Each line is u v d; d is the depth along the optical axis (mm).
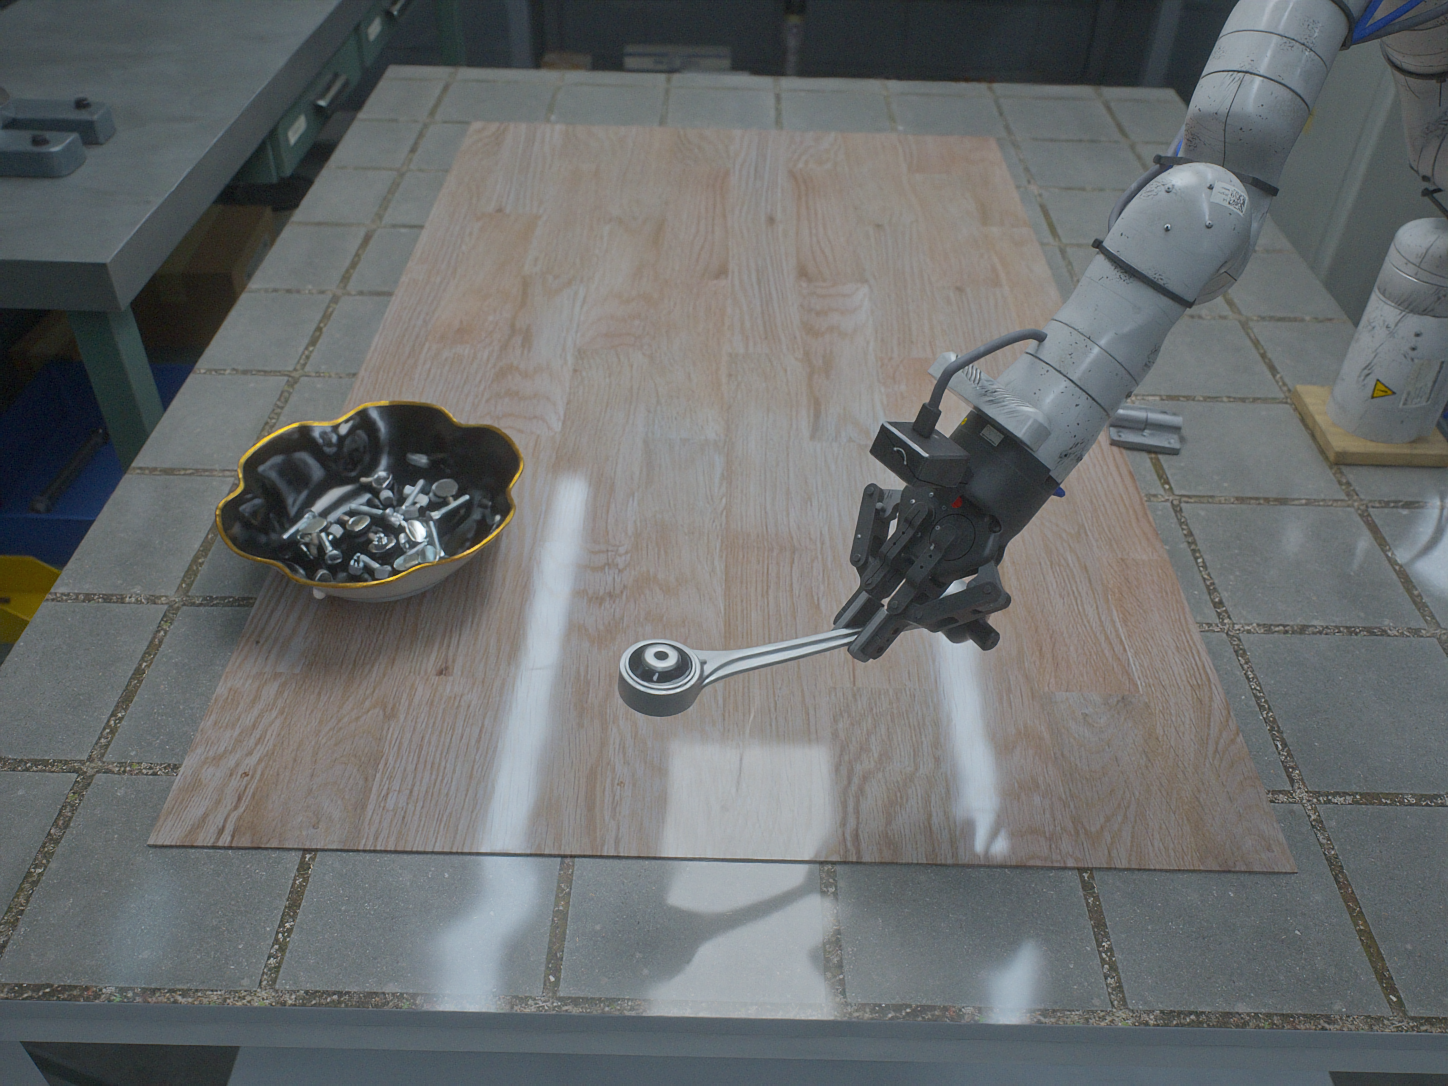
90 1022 779
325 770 882
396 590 977
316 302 1408
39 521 1831
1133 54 3826
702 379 1298
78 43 1802
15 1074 887
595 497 1137
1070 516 1133
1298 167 2680
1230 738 928
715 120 1870
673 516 1118
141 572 1045
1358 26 769
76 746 897
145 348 2393
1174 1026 750
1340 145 2495
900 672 973
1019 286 1477
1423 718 953
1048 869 836
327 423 1097
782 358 1335
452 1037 787
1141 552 1096
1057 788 887
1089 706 950
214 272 2307
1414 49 925
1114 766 904
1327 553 1105
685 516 1119
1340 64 2508
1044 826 860
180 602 1017
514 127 1821
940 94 1981
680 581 1050
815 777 889
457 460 1102
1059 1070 1319
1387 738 936
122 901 798
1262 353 1375
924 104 1945
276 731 909
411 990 755
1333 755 921
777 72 3752
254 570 1050
